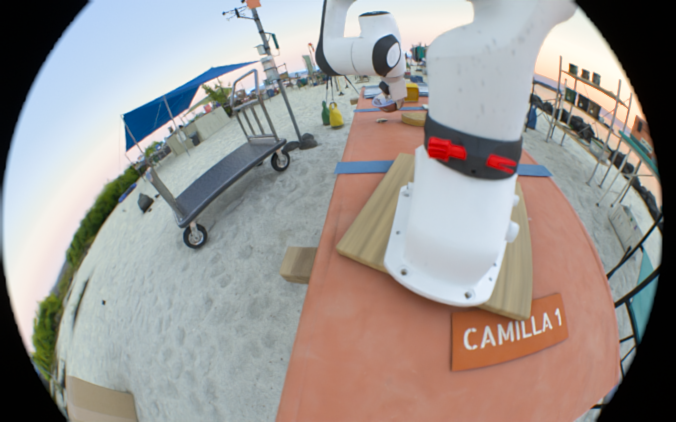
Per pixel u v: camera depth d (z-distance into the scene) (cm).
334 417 12.1
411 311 18.6
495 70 6.7
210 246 116.9
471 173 12.9
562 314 9.2
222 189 111.8
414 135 46.9
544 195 21.5
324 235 28.7
